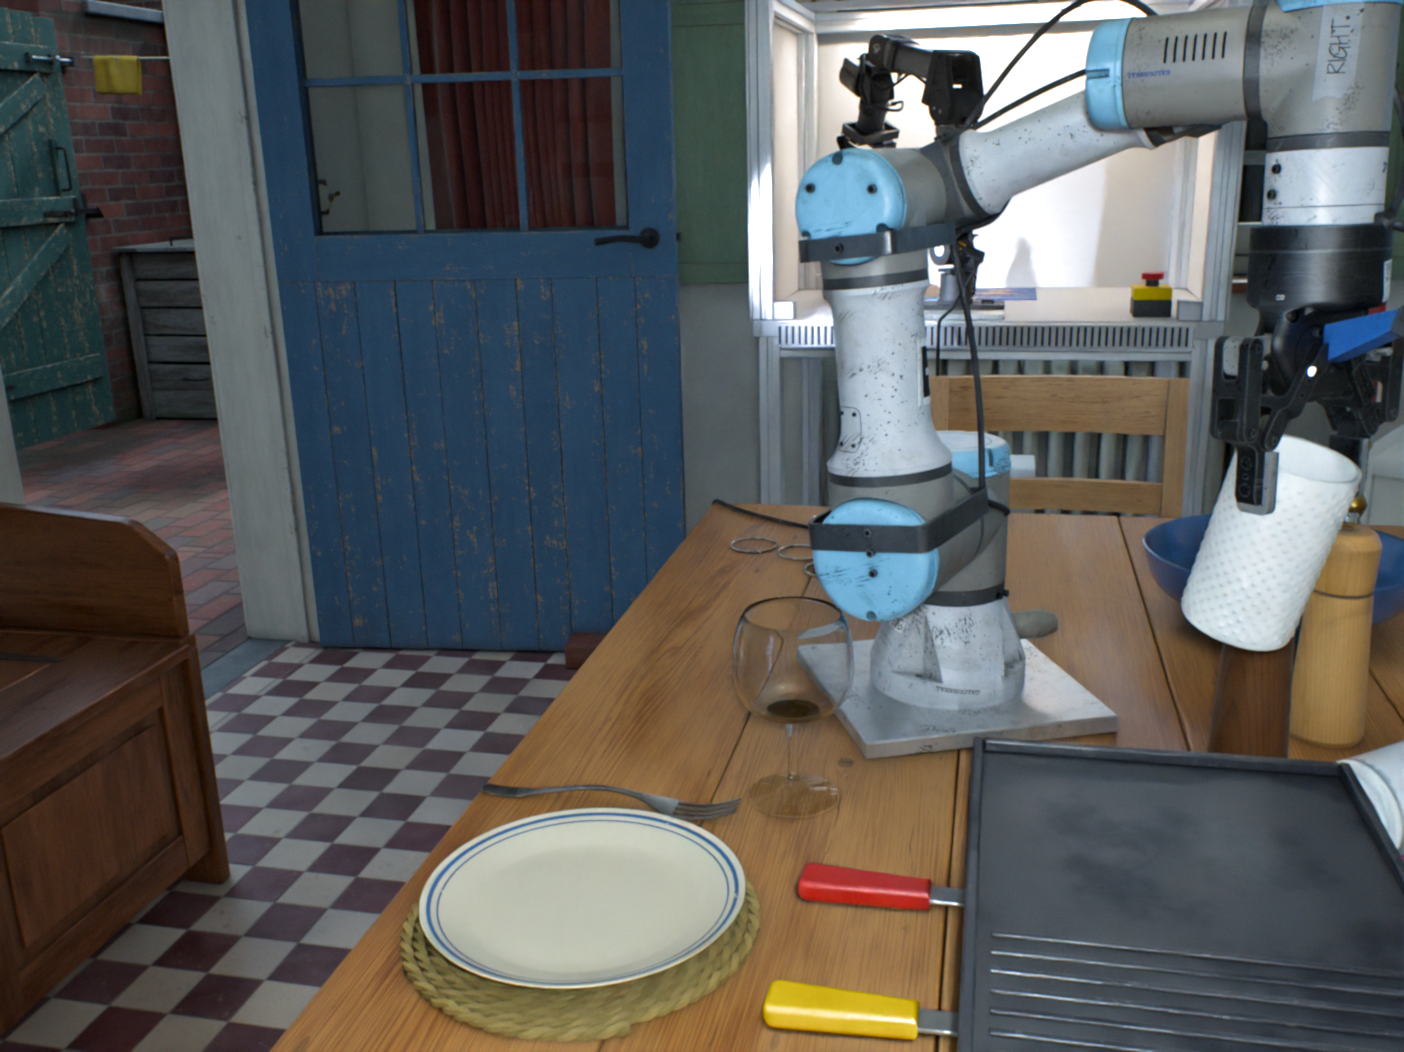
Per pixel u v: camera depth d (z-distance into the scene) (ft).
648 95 9.331
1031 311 8.283
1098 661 3.795
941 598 3.369
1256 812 2.267
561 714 3.535
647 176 9.494
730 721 3.462
